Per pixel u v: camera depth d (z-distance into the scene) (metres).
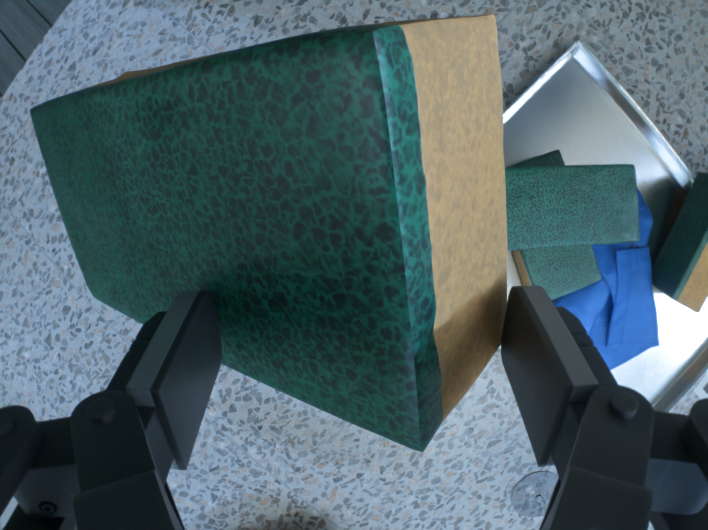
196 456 0.595
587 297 0.519
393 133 0.067
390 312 0.081
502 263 0.111
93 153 0.123
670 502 0.070
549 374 0.087
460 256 0.094
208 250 0.107
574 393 0.080
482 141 0.093
